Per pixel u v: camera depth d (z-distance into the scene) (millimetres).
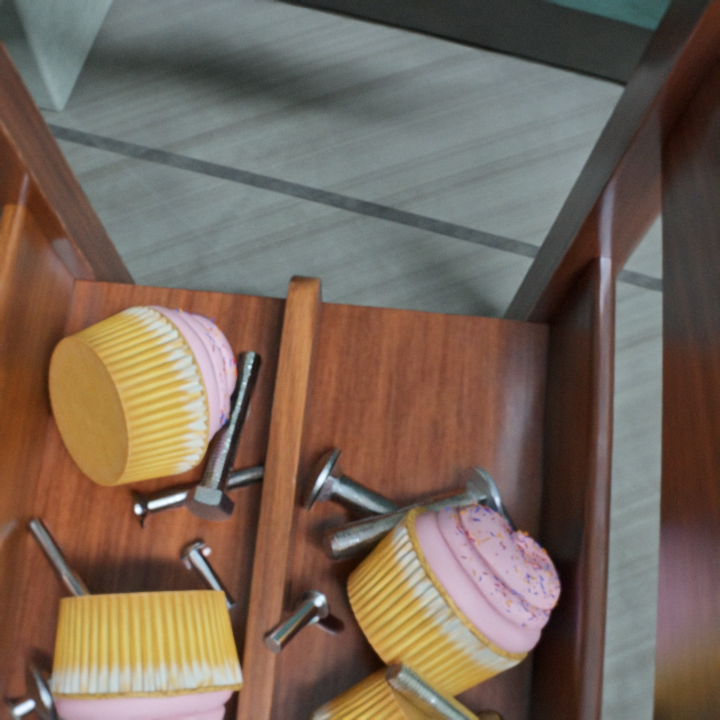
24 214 411
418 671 365
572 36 589
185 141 597
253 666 381
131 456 394
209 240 578
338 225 582
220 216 583
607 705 504
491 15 592
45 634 422
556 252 422
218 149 596
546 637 405
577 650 362
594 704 354
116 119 602
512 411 454
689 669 261
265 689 379
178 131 599
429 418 452
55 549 425
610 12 503
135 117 602
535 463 447
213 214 583
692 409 284
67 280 463
